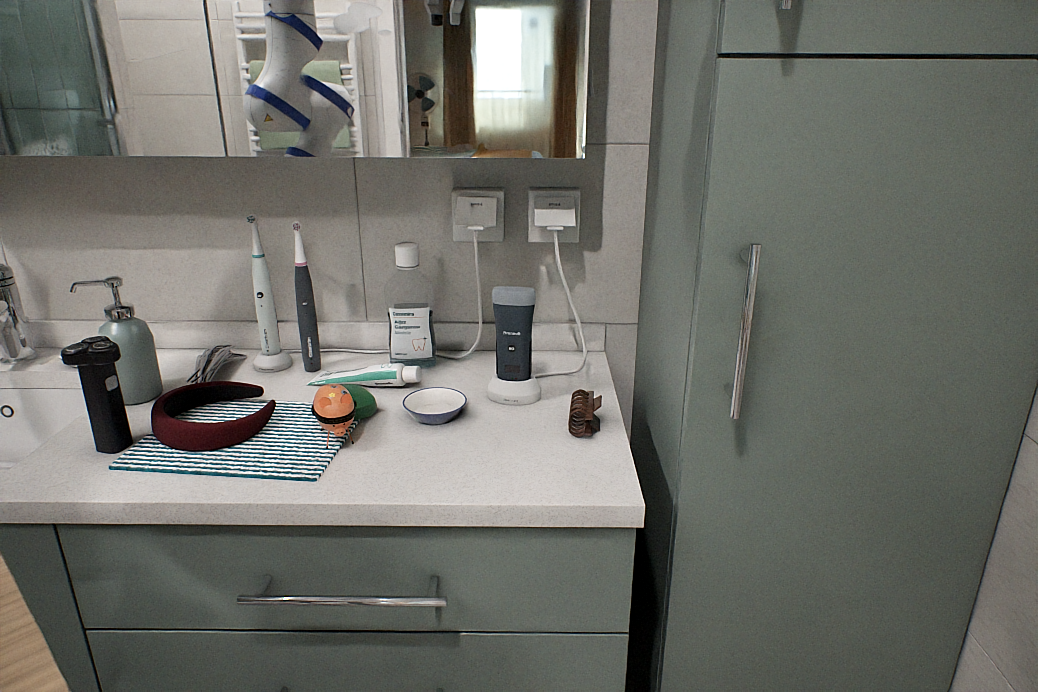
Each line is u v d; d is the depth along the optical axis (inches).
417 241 46.51
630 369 49.68
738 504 35.15
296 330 48.20
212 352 46.07
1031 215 29.93
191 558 33.17
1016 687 34.34
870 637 38.11
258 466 34.12
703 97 30.30
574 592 33.74
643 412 45.74
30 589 33.87
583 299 47.88
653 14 41.59
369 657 35.25
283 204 45.70
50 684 20.15
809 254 30.59
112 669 35.64
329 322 48.09
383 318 48.44
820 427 33.59
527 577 33.44
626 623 34.39
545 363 46.62
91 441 36.63
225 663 35.45
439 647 35.00
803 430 33.65
